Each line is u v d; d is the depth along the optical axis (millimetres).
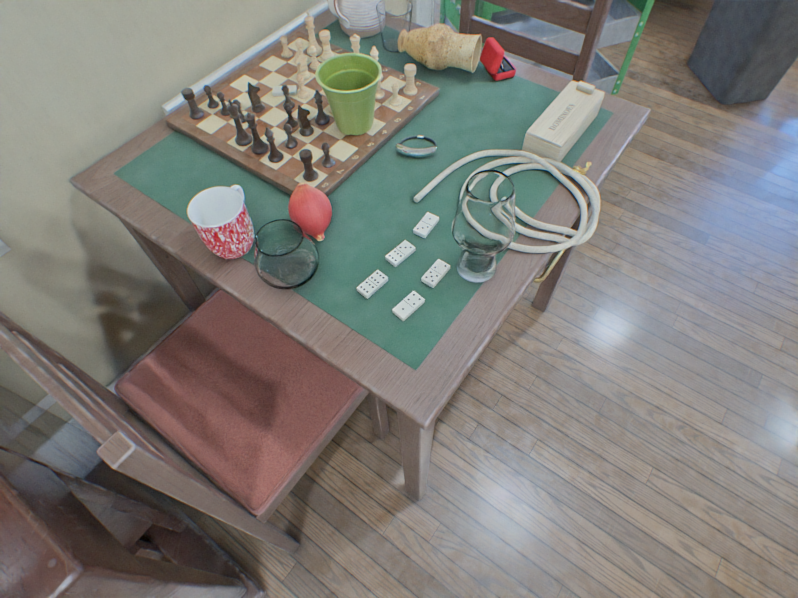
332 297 766
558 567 1215
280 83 1043
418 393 680
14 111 818
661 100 2195
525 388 1470
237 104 943
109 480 979
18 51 782
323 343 724
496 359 1524
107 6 855
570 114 915
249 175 917
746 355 1515
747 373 1483
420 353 711
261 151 919
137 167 934
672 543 1240
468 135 966
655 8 2613
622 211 1843
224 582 1029
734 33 2022
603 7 1138
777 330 1560
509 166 917
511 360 1521
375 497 1312
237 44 1107
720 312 1600
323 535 1264
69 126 900
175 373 1001
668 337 1554
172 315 1365
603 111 998
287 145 929
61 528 574
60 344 1114
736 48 2026
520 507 1292
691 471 1333
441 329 732
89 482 854
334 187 885
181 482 621
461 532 1262
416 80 1040
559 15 1217
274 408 957
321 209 789
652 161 1985
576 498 1301
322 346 722
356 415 1435
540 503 1296
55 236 981
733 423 1402
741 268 1693
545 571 1211
